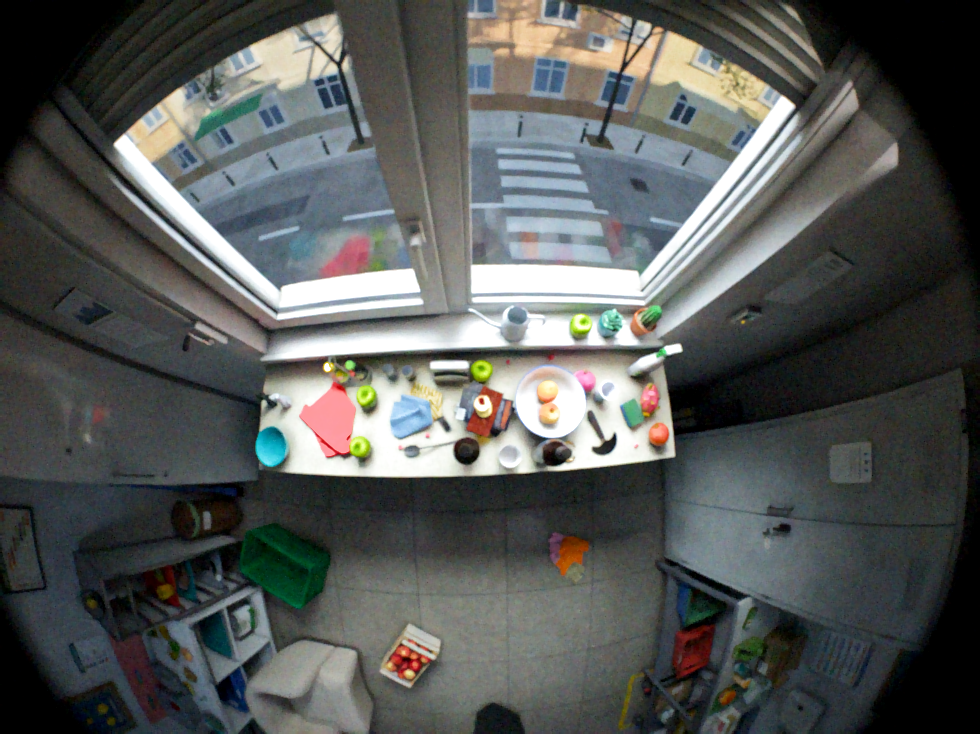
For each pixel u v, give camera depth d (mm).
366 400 1003
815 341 894
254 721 943
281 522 1786
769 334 876
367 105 280
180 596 1002
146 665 569
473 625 1645
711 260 636
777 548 778
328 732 995
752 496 1006
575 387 1017
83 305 357
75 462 460
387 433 1043
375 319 1004
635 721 1291
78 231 181
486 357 1103
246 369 1139
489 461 1022
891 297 346
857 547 364
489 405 963
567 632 1619
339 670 1265
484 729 1198
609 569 1721
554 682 1513
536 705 1458
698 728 678
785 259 426
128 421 795
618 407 1060
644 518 1794
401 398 1059
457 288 845
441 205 523
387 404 1065
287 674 1076
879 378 508
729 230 505
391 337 989
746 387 1494
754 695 587
